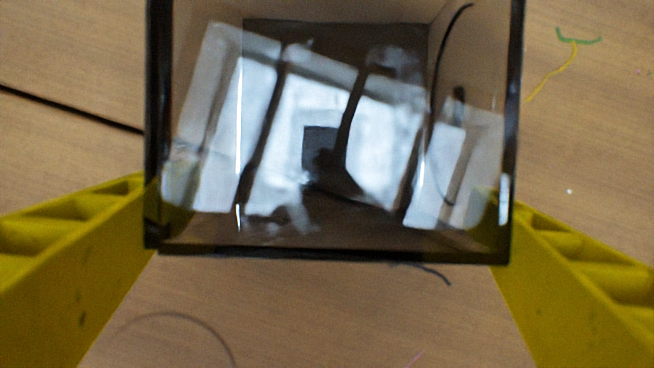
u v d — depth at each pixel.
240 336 0.167
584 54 0.161
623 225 0.166
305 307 0.167
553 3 0.160
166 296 0.166
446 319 0.168
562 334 0.067
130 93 0.160
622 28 0.161
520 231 0.085
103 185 0.088
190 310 0.166
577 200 0.165
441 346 0.168
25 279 0.053
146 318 0.166
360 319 0.167
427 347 0.168
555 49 0.161
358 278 0.166
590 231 0.166
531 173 0.164
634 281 0.070
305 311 0.167
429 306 0.167
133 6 0.158
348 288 0.166
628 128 0.164
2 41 0.158
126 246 0.081
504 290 0.090
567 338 0.066
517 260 0.085
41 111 0.160
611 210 0.166
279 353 0.168
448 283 0.166
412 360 0.169
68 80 0.160
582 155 0.164
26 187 0.162
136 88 0.160
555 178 0.164
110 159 0.162
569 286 0.066
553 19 0.160
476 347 0.169
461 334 0.168
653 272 0.069
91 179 0.162
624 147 0.164
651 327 0.057
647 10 0.161
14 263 0.057
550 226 0.089
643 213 0.166
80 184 0.162
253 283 0.166
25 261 0.057
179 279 0.165
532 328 0.077
